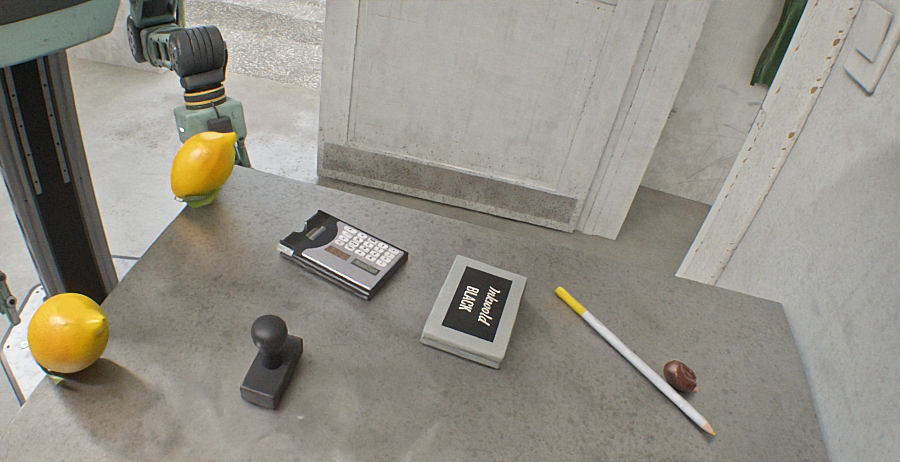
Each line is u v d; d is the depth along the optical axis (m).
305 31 3.285
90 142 2.091
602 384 0.467
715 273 0.807
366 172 2.104
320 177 2.157
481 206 2.121
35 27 0.618
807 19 0.649
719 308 0.568
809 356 0.528
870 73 0.498
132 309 0.440
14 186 0.875
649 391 0.468
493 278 0.523
